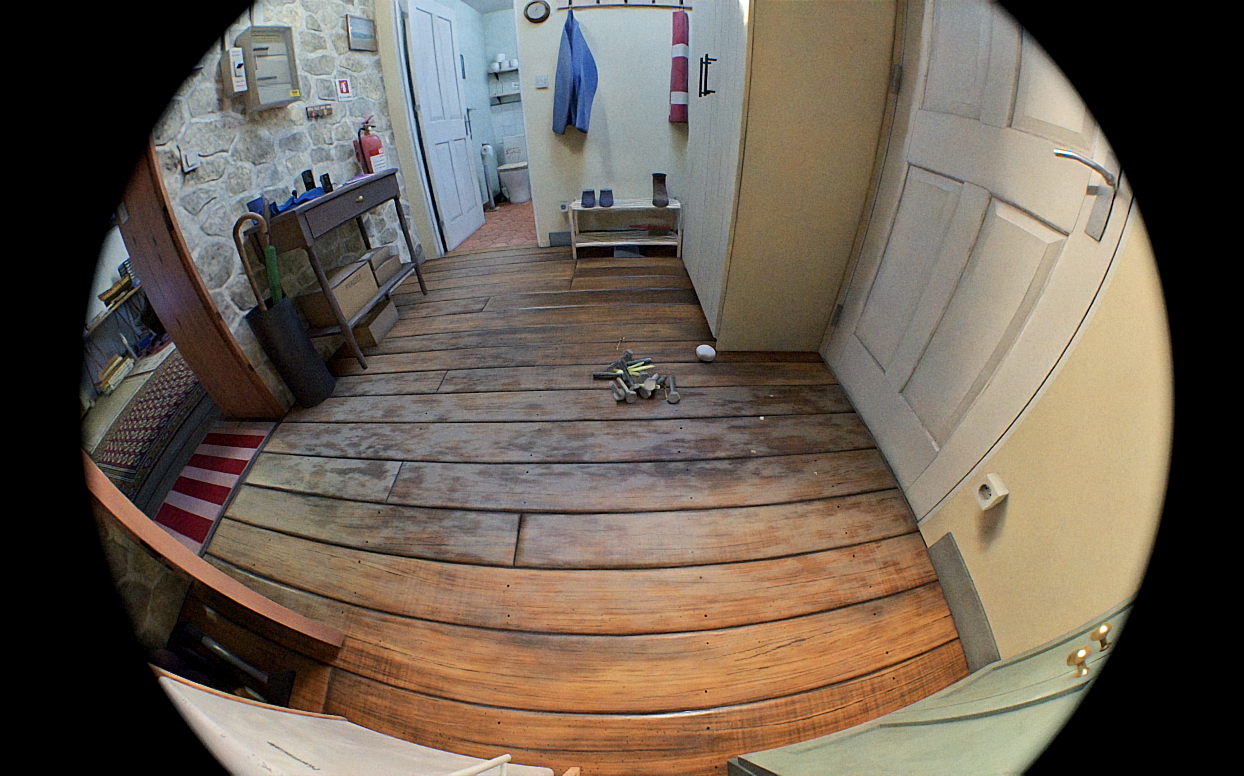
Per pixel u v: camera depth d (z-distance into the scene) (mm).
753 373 1332
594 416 1175
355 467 1002
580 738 518
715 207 1226
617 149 1964
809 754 358
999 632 453
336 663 560
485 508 920
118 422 1089
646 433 1119
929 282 764
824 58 669
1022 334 485
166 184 436
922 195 720
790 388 1268
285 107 851
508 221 3059
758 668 613
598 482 987
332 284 1204
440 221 2323
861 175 916
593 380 1310
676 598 745
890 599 682
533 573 789
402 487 957
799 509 901
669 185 2137
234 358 920
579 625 700
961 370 683
